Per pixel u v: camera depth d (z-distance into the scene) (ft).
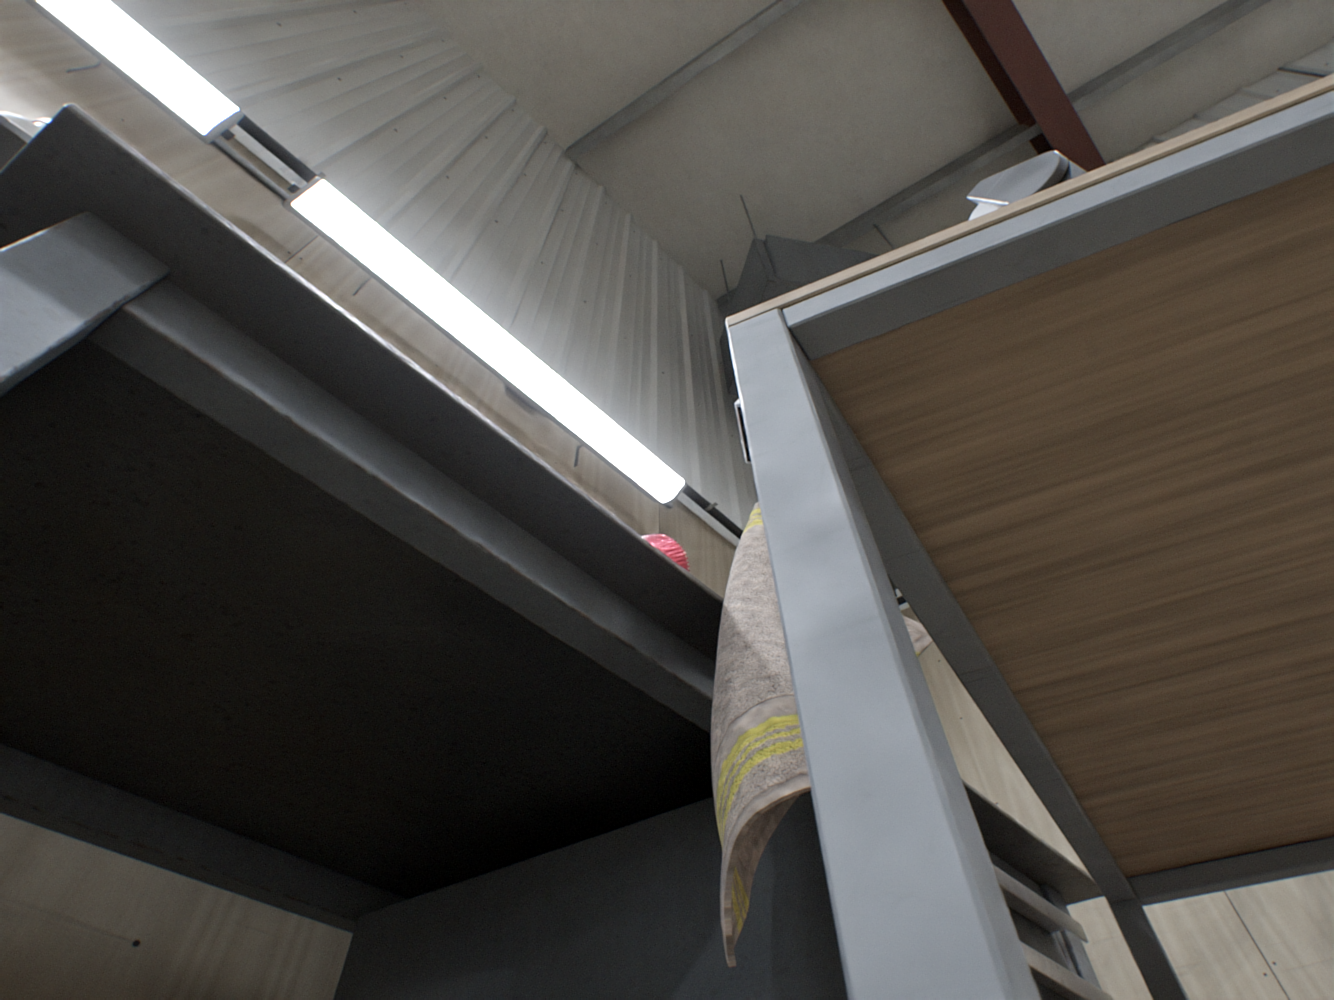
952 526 1.903
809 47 14.017
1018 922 2.866
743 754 1.511
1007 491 1.836
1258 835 2.923
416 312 6.518
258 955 3.043
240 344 1.605
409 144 9.380
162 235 1.503
